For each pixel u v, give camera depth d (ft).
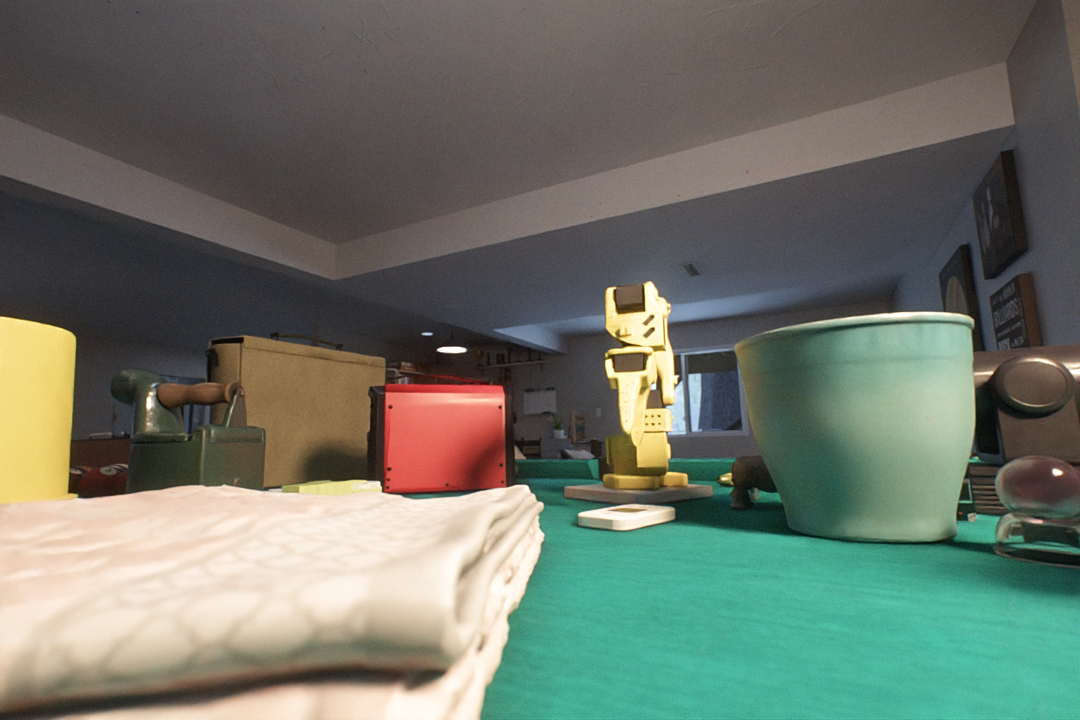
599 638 0.726
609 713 0.527
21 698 0.396
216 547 0.647
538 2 6.072
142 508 1.084
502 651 0.688
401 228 12.295
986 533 1.429
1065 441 1.699
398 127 8.408
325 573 0.452
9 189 8.315
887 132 7.852
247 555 0.632
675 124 8.506
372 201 10.958
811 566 1.097
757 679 0.595
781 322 21.012
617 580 1.022
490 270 12.712
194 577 0.544
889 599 0.873
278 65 6.979
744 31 6.589
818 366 1.336
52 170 8.397
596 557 1.226
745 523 1.654
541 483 3.388
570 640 0.721
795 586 0.955
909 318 1.263
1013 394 1.744
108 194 9.019
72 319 20.247
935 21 6.557
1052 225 6.383
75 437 22.339
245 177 9.851
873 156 7.898
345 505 1.124
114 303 18.151
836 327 1.310
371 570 0.438
